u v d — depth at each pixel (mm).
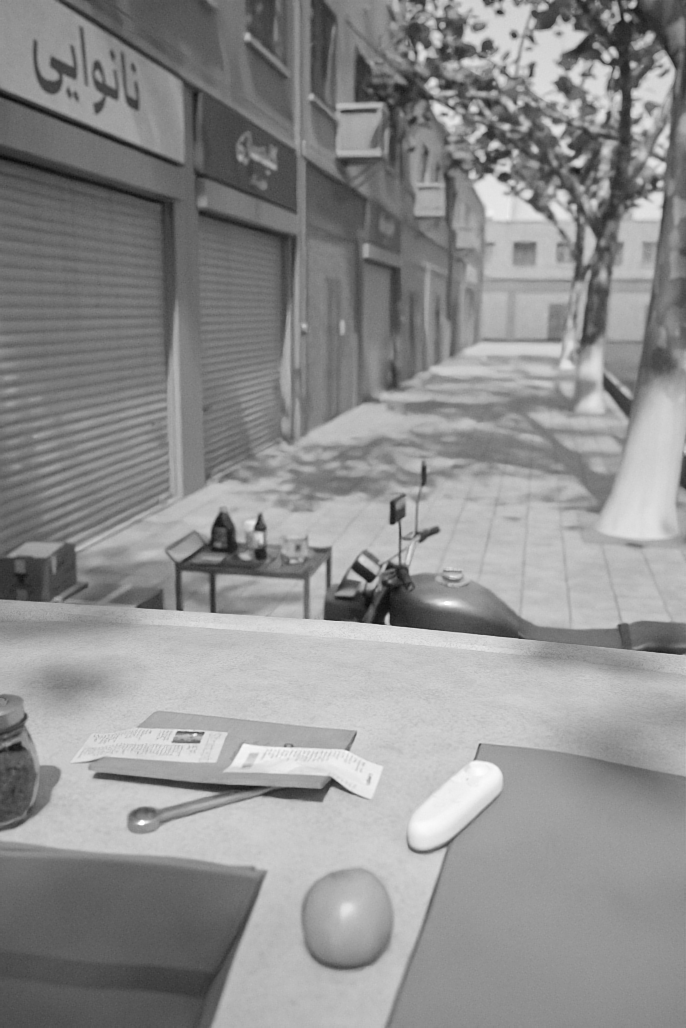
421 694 991
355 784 774
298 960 572
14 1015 518
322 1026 521
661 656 1184
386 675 1058
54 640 1192
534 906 617
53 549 4391
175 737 855
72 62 6106
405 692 996
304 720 910
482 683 1043
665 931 596
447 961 566
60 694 970
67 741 860
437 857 680
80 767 810
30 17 5590
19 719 701
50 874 640
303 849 687
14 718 695
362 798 762
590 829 713
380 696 979
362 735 879
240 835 704
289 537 4049
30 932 585
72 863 653
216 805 740
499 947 578
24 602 1380
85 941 578
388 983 554
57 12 5888
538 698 996
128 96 6939
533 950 576
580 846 688
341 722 907
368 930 546
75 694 970
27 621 1350
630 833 711
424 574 3057
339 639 1241
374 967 567
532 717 932
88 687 989
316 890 563
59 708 935
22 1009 523
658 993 543
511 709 954
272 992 545
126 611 1337
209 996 540
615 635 2928
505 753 834
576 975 555
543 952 574
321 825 720
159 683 1001
